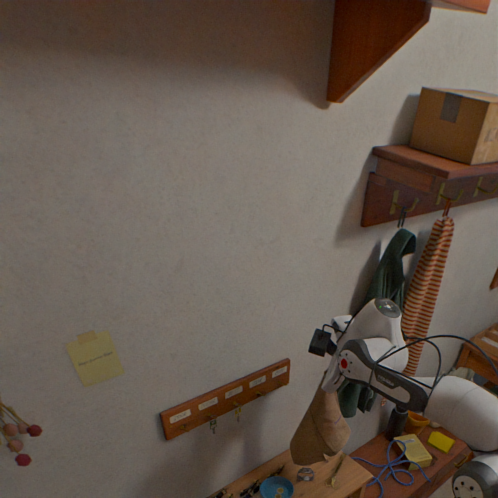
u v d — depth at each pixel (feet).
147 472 3.948
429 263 4.886
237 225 3.129
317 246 3.843
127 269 2.736
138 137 2.361
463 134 3.439
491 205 5.757
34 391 2.759
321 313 4.448
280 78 2.735
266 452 5.259
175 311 3.171
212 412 4.029
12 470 2.967
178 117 2.445
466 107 3.336
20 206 2.164
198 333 3.443
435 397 2.748
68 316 2.642
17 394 2.693
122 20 2.037
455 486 2.633
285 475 5.150
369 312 3.159
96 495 3.660
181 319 3.250
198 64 2.365
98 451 3.405
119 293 2.789
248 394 4.261
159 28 2.153
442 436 7.625
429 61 3.539
